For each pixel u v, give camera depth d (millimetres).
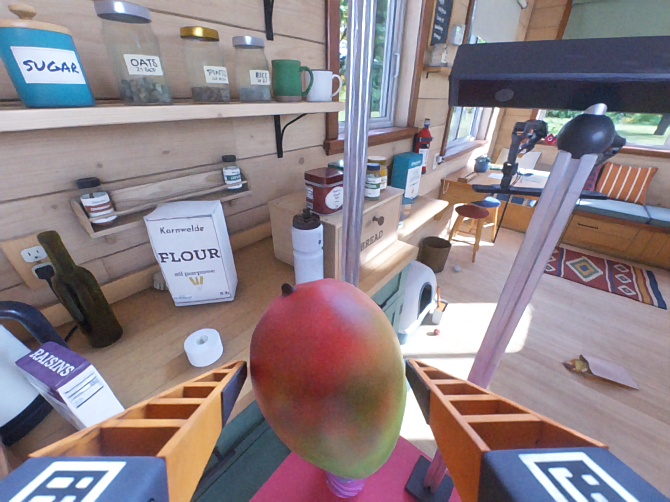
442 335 1767
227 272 648
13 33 337
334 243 673
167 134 662
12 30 336
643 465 1136
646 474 1108
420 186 2004
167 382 491
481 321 1881
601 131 153
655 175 2655
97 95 544
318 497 414
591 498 59
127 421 85
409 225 1304
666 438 1228
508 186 1953
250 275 786
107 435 83
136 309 657
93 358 533
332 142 1066
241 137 813
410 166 1441
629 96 144
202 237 586
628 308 2008
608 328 1830
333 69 975
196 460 86
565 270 2440
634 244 2502
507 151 3338
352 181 319
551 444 84
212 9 647
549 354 1641
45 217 545
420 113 1631
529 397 1403
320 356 114
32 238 534
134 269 705
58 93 380
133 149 620
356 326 125
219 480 527
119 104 529
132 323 616
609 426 1277
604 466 67
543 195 183
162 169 679
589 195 1872
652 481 1087
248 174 873
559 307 2013
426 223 2388
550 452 72
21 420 409
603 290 2196
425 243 2322
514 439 87
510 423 86
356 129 289
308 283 161
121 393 471
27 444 398
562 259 2607
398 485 428
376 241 853
